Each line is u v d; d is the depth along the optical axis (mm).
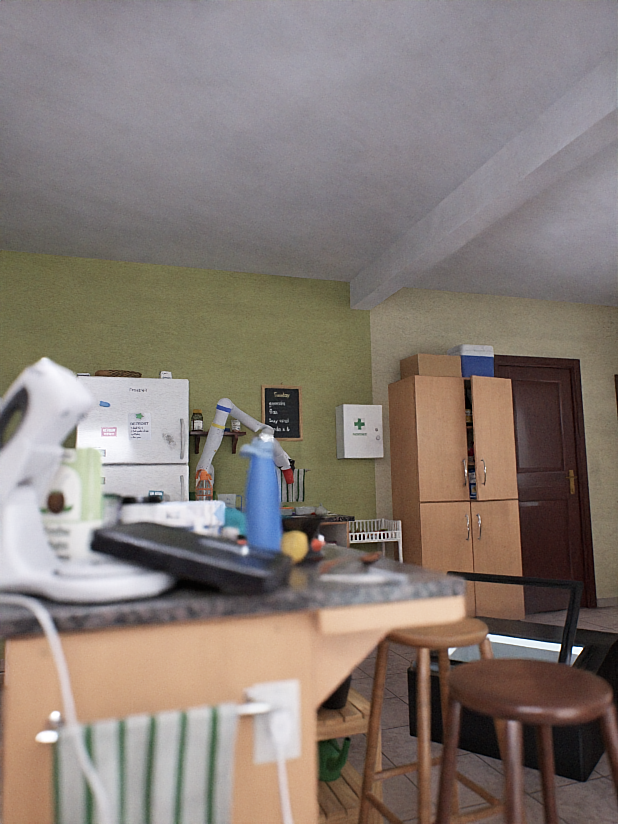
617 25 2007
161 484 3305
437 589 1008
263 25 1973
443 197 3202
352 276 4403
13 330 3748
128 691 872
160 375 3779
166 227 3500
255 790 913
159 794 820
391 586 983
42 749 830
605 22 1993
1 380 3696
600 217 3492
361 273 4301
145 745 826
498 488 4200
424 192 3142
